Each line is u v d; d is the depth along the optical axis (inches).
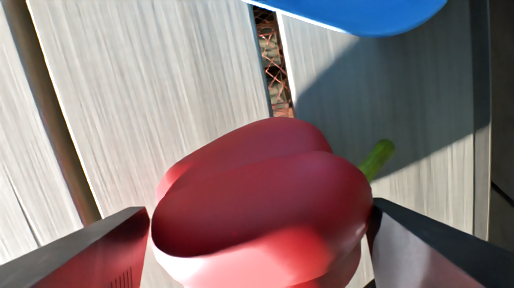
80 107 7.62
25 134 7.79
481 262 3.30
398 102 7.81
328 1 6.59
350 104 7.80
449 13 7.23
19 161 7.99
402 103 7.82
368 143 8.10
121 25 7.12
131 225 5.76
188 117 7.77
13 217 8.45
